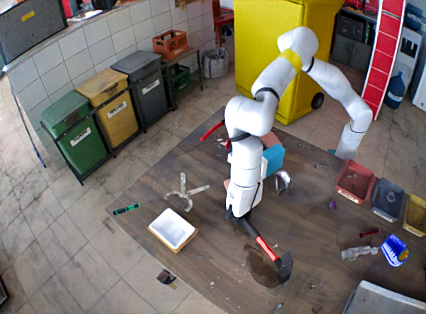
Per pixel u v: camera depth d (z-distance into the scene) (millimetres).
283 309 543
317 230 700
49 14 1501
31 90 1581
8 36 1277
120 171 2071
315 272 605
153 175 907
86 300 1281
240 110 505
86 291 1329
